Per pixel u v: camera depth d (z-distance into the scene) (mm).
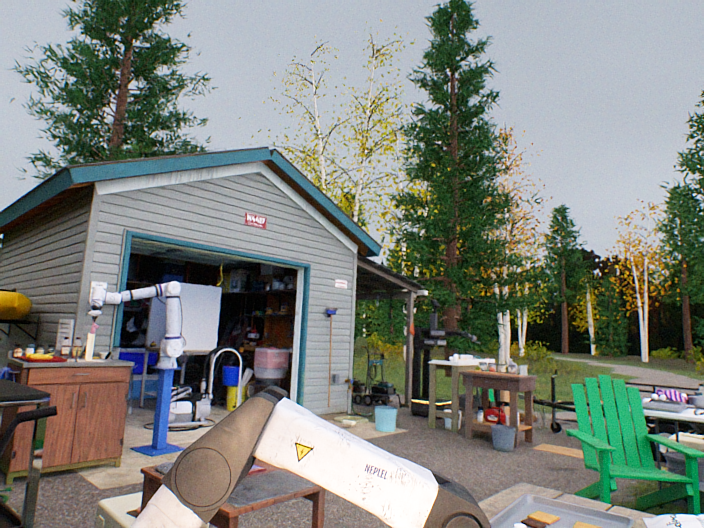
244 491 1672
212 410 7083
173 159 5016
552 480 4243
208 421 6234
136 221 4912
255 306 8805
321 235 6850
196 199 5435
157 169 4878
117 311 4681
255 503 1561
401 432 6101
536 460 4944
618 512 1364
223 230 5667
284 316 7837
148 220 5004
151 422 5989
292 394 6388
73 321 4447
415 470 474
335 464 465
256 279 8872
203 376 6086
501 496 1469
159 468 1855
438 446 5400
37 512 3001
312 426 471
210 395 6024
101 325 4593
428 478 467
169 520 455
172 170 4998
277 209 6293
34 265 5882
